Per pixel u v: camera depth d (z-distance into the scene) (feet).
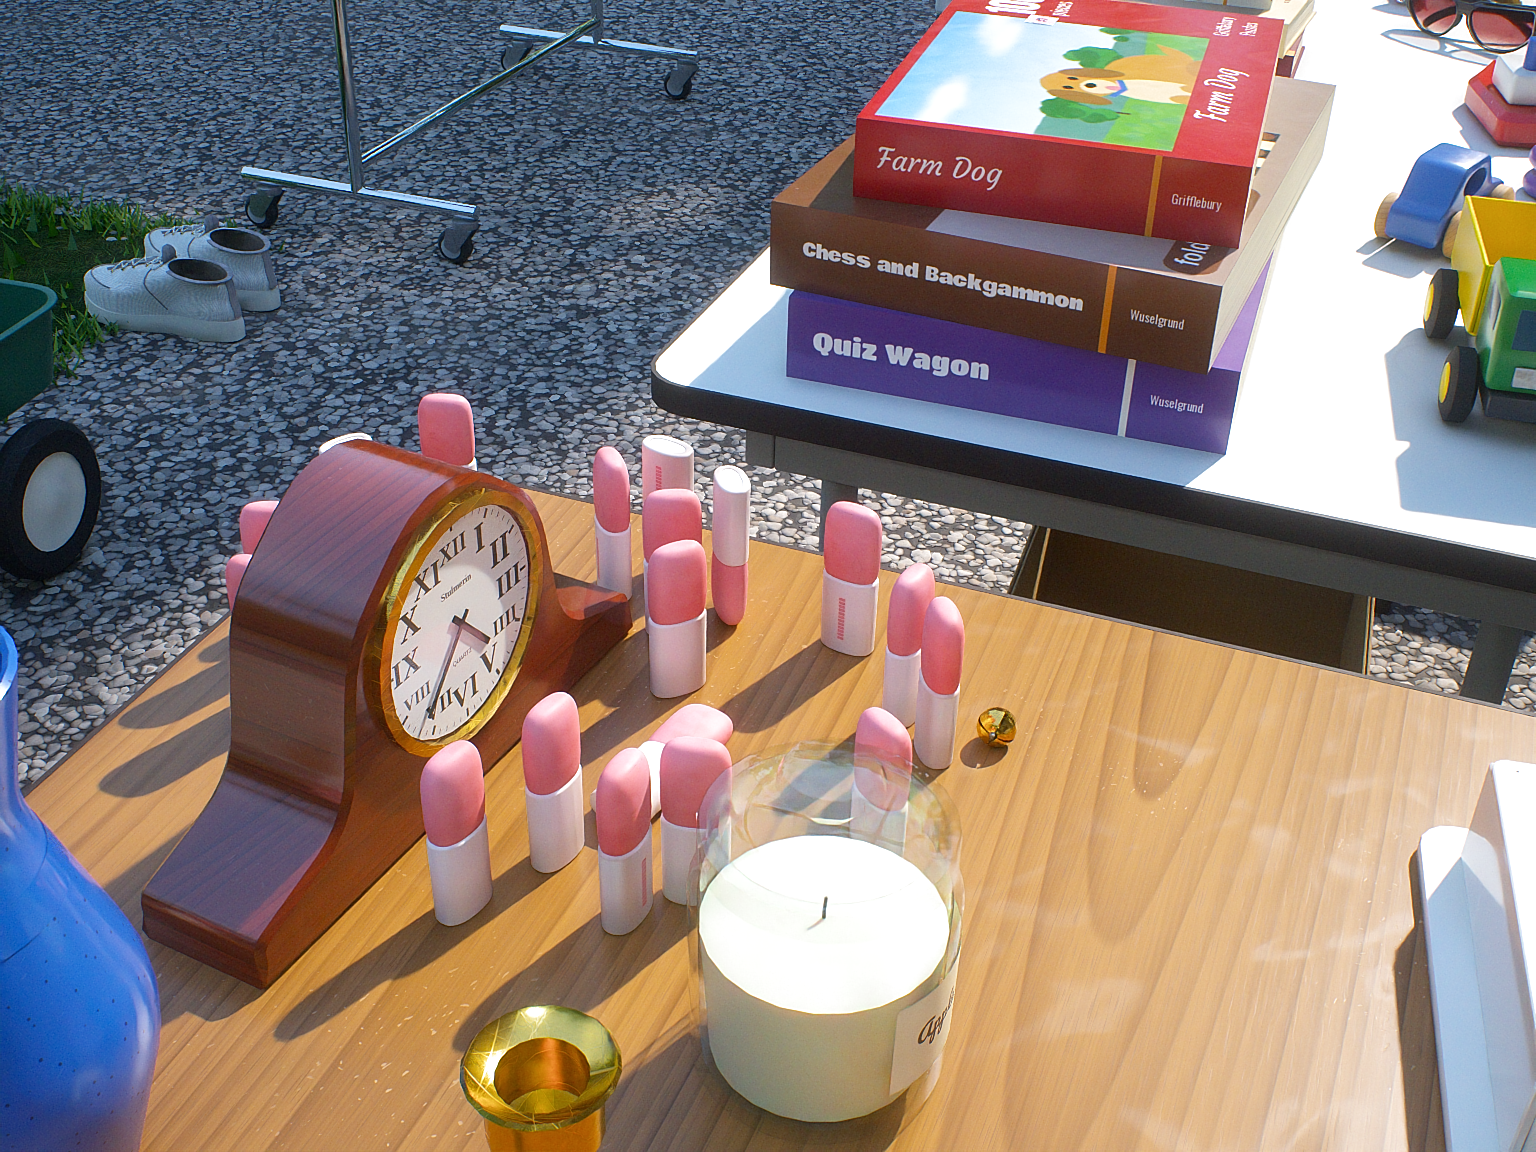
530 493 3.078
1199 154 3.147
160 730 2.510
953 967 1.889
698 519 2.623
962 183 3.273
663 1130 1.945
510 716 2.458
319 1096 1.973
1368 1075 2.028
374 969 2.136
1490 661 3.451
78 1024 1.649
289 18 13.740
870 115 3.281
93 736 2.496
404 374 8.718
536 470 7.959
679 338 3.602
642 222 10.403
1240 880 2.298
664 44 13.337
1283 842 2.361
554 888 2.261
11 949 1.591
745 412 3.398
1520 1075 1.870
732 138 11.636
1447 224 3.993
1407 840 2.369
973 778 2.460
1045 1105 1.985
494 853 2.313
